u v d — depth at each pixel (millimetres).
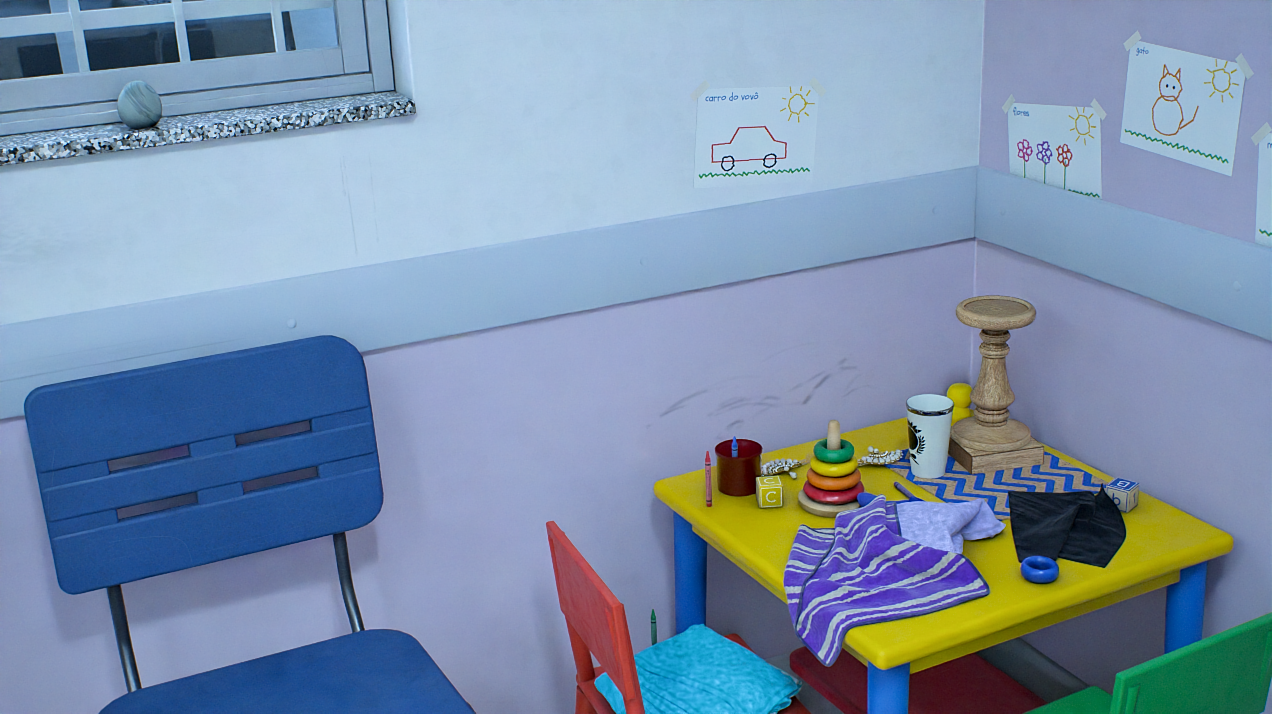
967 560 1957
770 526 2146
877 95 2345
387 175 2034
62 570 1897
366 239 2048
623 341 2273
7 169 1822
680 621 2361
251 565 2113
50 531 1884
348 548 2171
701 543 2309
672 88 2185
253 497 1986
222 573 2097
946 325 2541
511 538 2287
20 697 2021
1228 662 1787
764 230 2311
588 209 2182
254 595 2128
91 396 1874
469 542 2257
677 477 2318
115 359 1934
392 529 2194
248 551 1996
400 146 2030
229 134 1908
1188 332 2115
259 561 2116
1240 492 2083
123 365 1941
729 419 2401
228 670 1969
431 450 2184
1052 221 2314
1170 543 2047
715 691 2059
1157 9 2056
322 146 1984
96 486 1896
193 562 1967
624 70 2143
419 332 2109
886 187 2389
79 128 1906
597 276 2207
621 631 1914
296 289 2012
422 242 2084
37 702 2034
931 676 2361
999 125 2405
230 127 1906
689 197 2250
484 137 2080
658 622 2457
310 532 2028
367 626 2222
